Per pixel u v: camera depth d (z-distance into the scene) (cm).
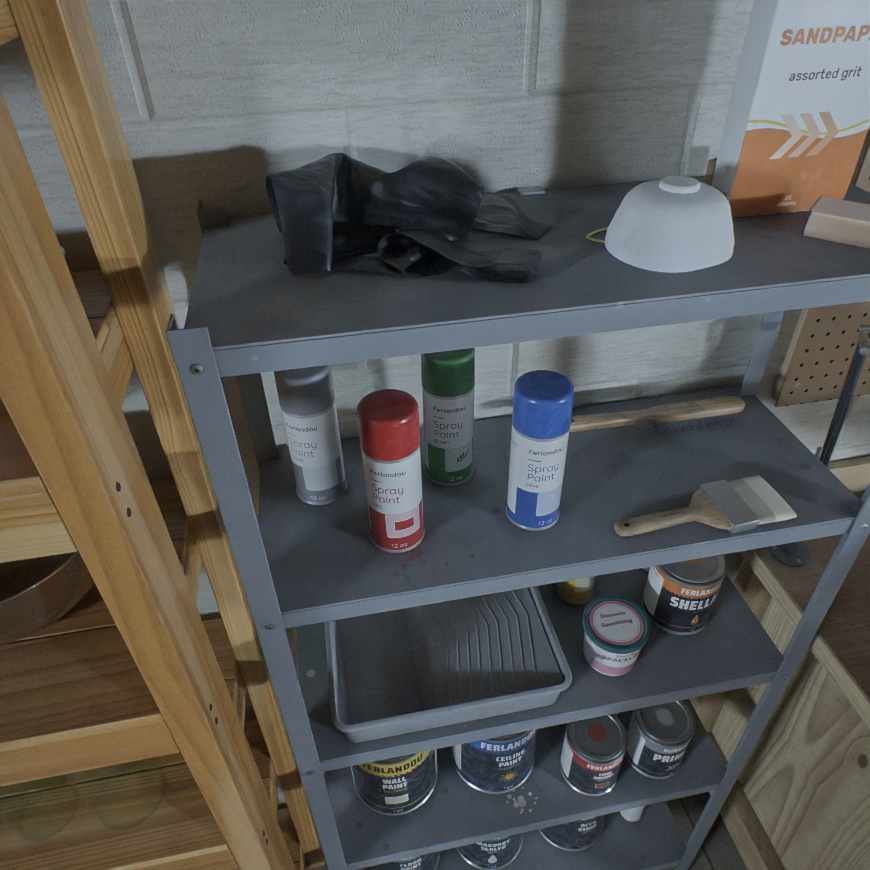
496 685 97.0
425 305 57.1
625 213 62.7
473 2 67.5
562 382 72.4
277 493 87.6
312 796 97.6
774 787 139.6
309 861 155.3
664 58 74.2
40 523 49.4
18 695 67.8
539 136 76.7
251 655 106.0
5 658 71.2
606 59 73.1
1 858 84.3
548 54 71.7
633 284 59.4
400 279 61.2
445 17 67.8
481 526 82.1
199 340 51.4
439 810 121.7
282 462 92.5
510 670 98.5
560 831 144.3
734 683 102.0
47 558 81.8
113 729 65.9
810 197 71.6
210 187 73.4
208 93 67.9
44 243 43.4
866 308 97.9
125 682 68.7
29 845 85.4
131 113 67.7
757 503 82.2
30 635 73.4
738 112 66.4
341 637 108.5
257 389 85.7
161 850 84.6
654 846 148.9
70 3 55.3
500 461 91.7
